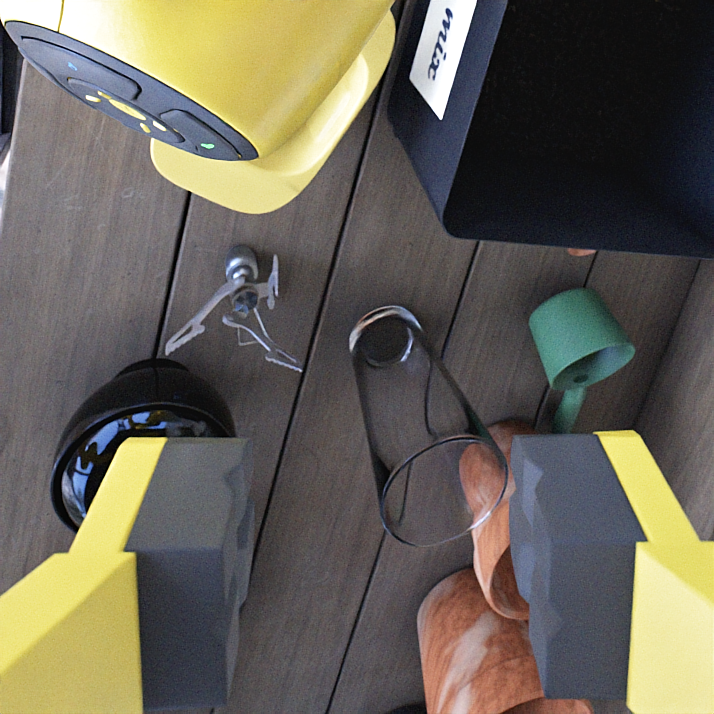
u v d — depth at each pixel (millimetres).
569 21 506
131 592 64
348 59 186
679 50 536
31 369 503
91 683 61
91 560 63
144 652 66
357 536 641
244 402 563
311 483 607
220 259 520
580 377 601
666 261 649
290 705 681
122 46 140
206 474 74
